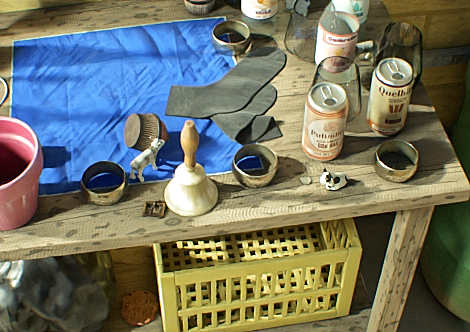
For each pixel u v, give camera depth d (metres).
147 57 1.492
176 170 1.244
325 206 1.272
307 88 1.446
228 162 1.323
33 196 1.205
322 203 1.276
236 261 1.885
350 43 1.364
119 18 1.568
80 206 1.264
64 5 1.595
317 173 1.316
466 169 1.770
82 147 1.344
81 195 1.278
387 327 1.642
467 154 1.752
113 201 1.254
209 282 1.846
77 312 1.625
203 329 1.735
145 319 1.787
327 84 1.278
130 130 1.312
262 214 1.260
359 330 1.783
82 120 1.385
